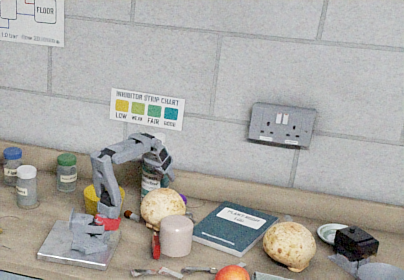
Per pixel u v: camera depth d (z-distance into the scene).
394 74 1.990
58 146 2.434
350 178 2.149
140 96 2.254
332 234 2.135
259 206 2.258
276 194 2.222
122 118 2.307
